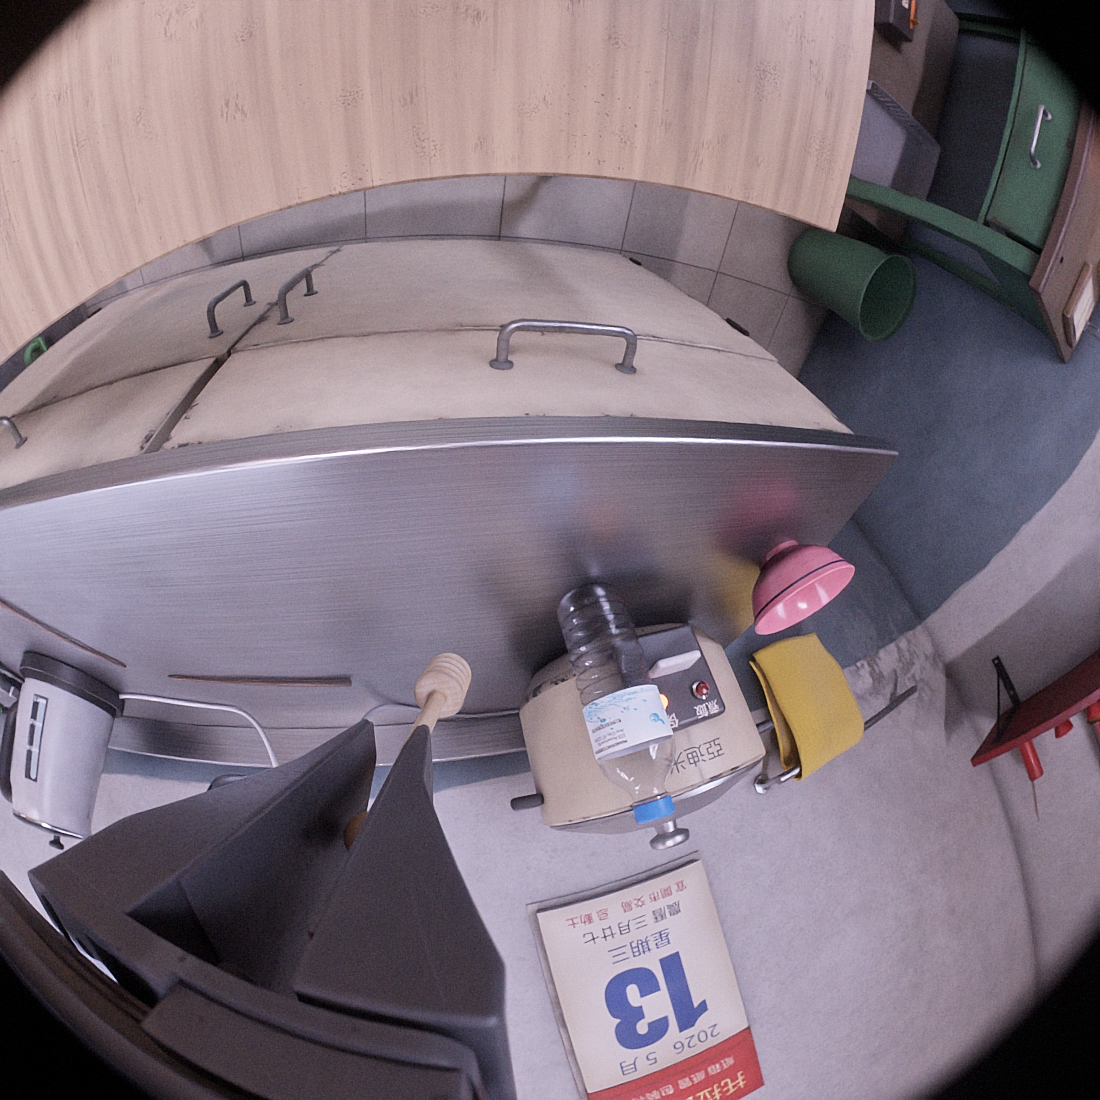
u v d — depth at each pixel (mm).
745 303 968
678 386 292
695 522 276
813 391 1149
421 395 234
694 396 285
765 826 471
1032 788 331
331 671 340
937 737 559
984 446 582
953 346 613
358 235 664
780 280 915
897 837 420
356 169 116
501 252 590
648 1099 147
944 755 525
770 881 405
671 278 889
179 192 90
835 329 998
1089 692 201
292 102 83
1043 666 399
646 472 226
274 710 405
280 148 97
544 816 315
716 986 279
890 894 342
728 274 893
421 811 53
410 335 298
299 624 268
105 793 308
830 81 89
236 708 377
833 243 702
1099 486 273
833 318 994
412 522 215
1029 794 333
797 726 516
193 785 388
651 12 74
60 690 227
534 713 356
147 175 75
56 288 82
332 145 104
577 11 75
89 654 241
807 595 363
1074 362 286
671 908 375
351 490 188
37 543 134
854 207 586
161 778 373
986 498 591
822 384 1104
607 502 238
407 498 201
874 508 963
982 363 541
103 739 269
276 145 95
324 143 102
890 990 194
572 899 394
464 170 129
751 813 488
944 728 572
